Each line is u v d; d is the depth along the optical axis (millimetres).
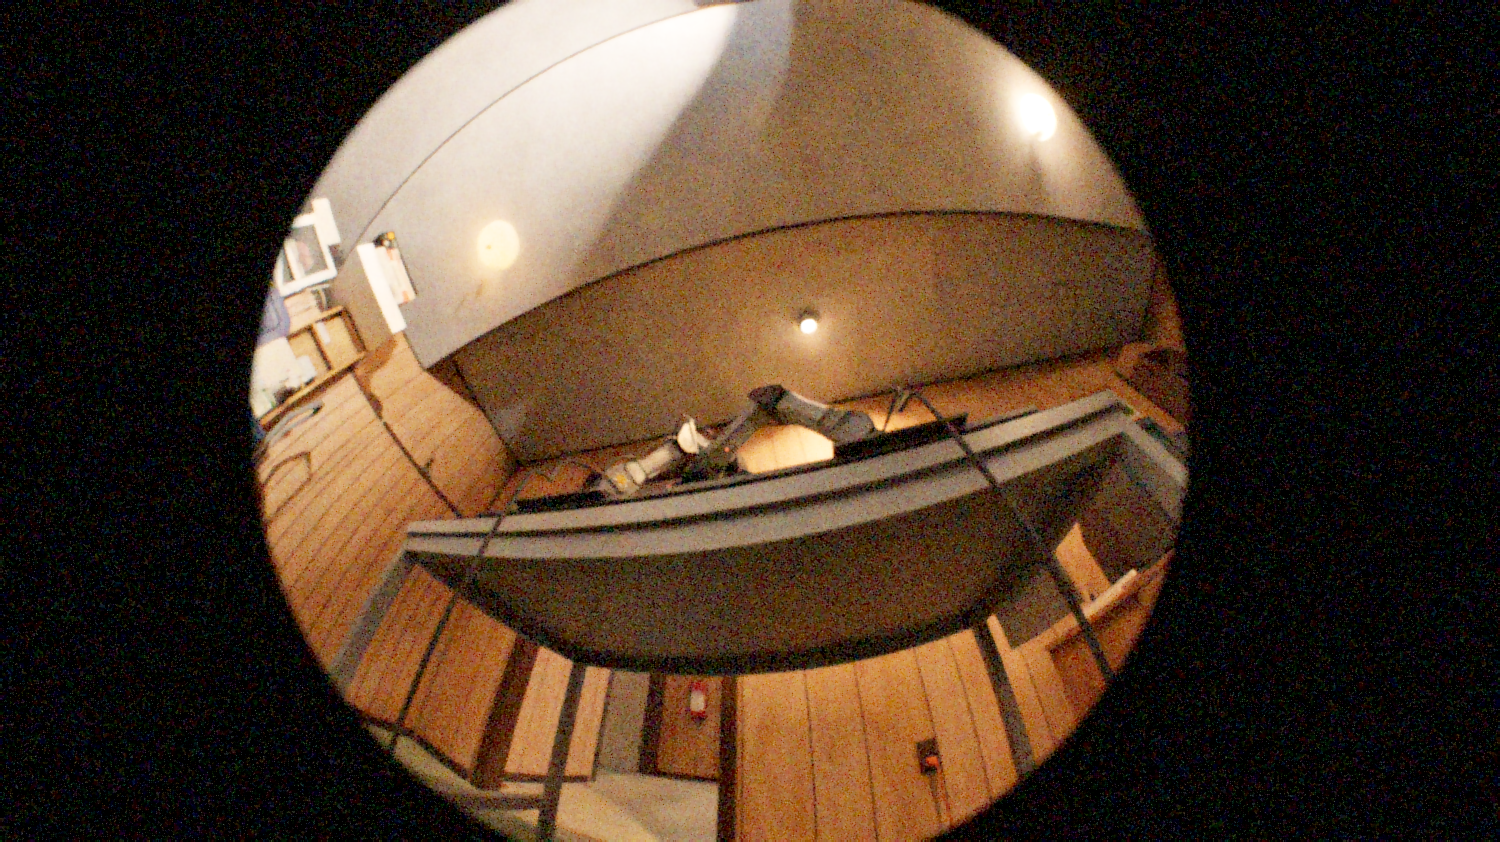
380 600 314
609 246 1314
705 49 749
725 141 1028
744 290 1730
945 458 272
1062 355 1741
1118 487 478
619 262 1363
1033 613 412
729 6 597
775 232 1525
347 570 703
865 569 391
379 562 889
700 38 712
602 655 807
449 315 1476
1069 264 1303
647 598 460
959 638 743
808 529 274
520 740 889
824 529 268
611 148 1033
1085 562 673
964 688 597
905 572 405
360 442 931
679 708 2234
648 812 763
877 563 382
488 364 2026
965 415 308
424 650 932
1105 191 711
